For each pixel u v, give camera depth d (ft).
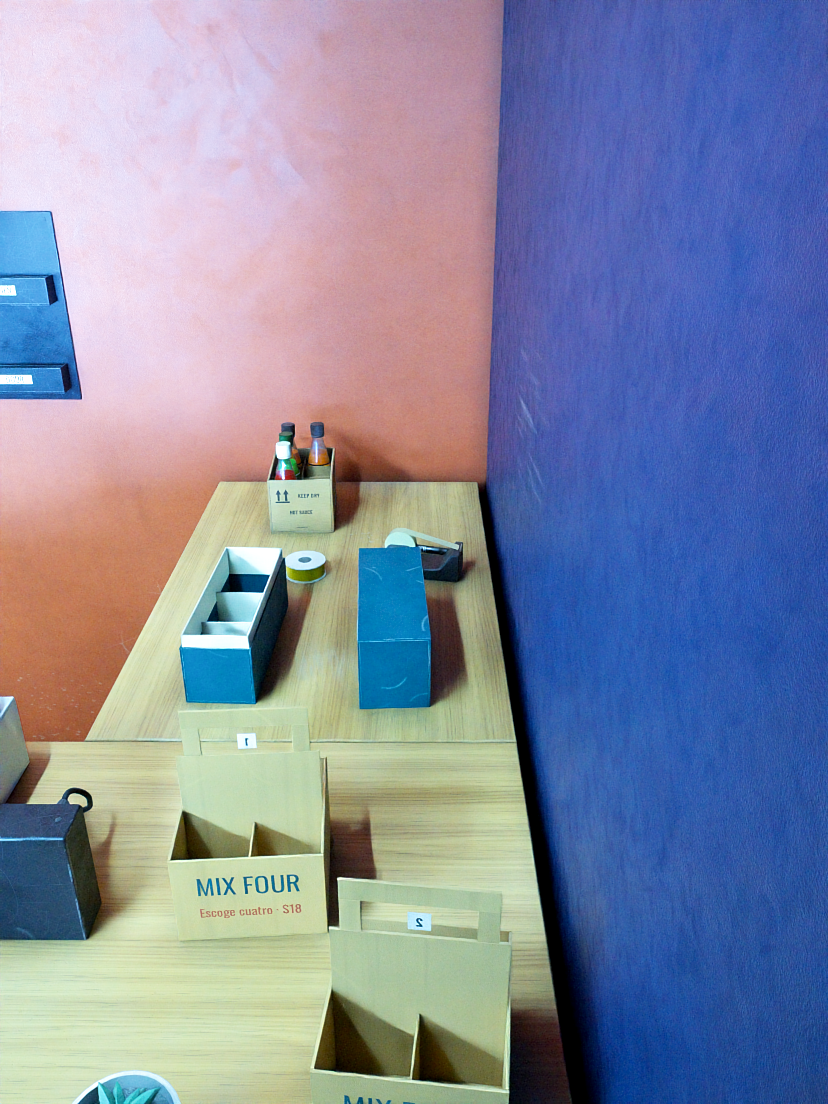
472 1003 2.407
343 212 5.874
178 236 5.946
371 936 2.340
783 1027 1.242
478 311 6.143
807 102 1.172
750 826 1.367
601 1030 2.467
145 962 2.922
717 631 1.519
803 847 1.179
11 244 5.956
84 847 2.965
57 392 6.248
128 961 2.925
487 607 4.965
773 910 1.278
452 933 2.636
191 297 6.116
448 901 2.256
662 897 1.856
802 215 1.186
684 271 1.712
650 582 1.957
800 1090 1.187
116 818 3.508
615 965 2.294
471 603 5.005
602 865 2.458
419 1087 2.209
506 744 3.909
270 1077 2.577
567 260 3.056
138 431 6.531
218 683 4.127
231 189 5.818
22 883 2.883
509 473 4.980
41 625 7.245
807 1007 1.166
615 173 2.314
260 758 2.986
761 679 1.324
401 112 5.617
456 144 5.694
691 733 1.662
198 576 5.293
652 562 1.941
